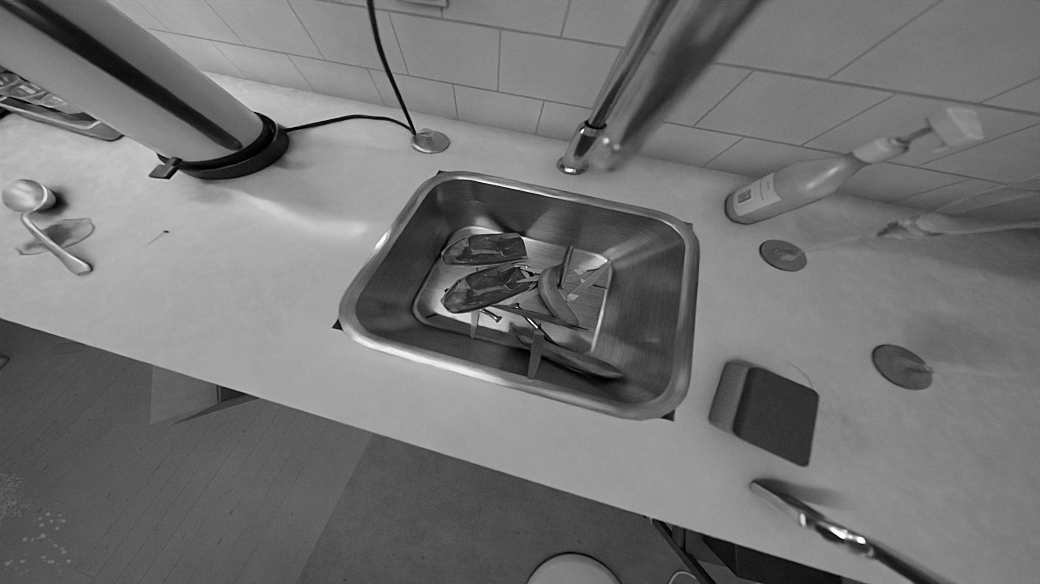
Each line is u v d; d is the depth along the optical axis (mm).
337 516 848
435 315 432
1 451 899
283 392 234
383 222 314
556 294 404
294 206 321
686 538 691
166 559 797
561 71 282
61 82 210
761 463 220
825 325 272
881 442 228
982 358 262
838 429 232
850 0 182
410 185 339
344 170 347
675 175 358
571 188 343
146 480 876
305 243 299
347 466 905
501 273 443
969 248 318
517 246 474
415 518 851
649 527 855
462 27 263
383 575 793
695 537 691
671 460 219
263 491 871
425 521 848
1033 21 171
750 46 220
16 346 1044
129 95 231
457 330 422
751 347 261
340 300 271
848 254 310
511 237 474
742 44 221
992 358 262
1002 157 256
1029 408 243
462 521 850
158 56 234
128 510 842
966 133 169
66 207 312
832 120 262
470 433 224
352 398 233
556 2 224
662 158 367
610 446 222
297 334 256
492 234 471
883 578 191
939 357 261
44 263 281
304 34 317
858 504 210
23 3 153
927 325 275
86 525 825
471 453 218
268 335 254
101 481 872
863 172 310
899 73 213
